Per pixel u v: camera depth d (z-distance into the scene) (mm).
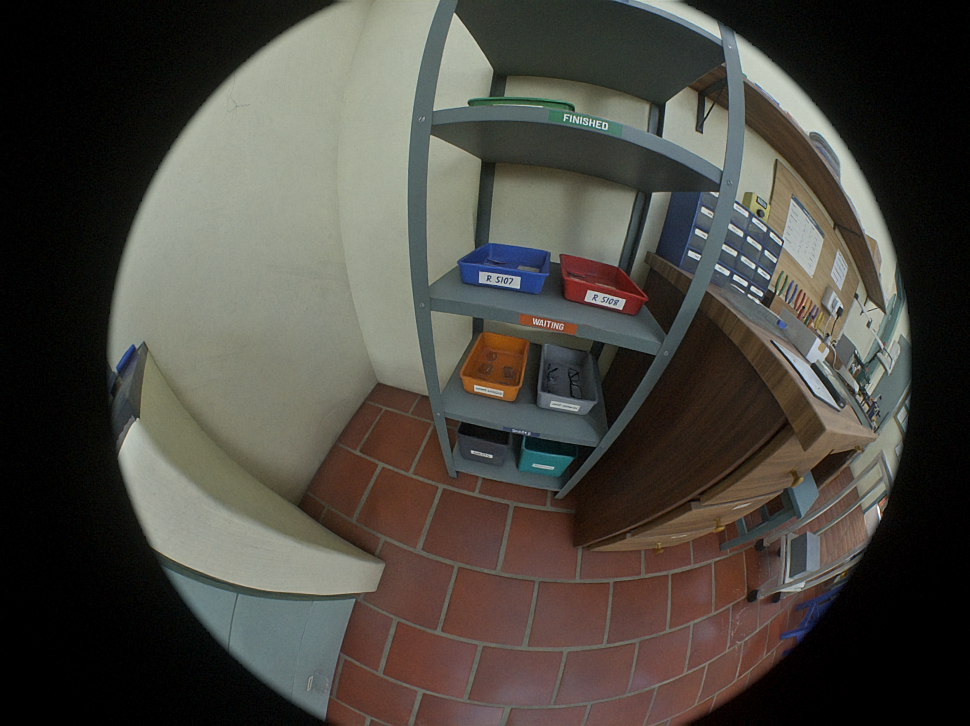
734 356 221
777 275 371
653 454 384
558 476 717
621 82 193
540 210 510
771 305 346
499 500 737
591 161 285
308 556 203
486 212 528
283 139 189
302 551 194
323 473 669
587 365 639
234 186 140
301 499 554
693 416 295
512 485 786
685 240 356
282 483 473
